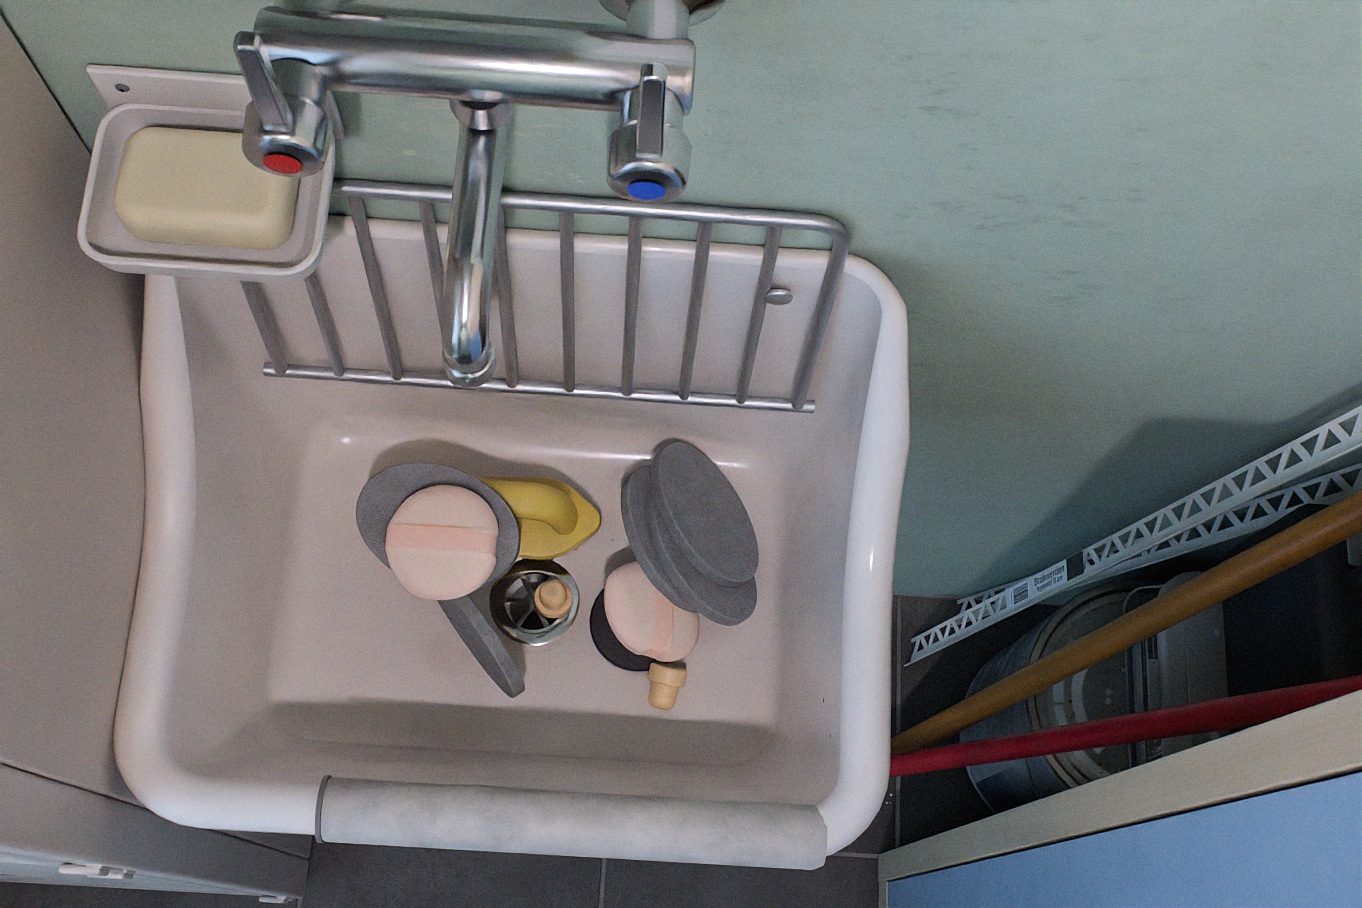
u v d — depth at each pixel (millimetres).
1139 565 1424
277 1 632
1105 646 1266
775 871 1614
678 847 908
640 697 1116
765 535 1155
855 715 940
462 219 650
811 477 1085
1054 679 1336
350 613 1123
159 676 926
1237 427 1145
